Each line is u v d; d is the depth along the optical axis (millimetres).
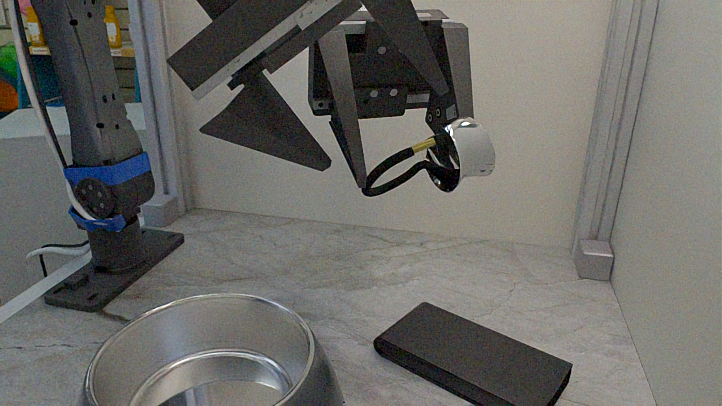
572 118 647
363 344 520
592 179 630
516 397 422
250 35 230
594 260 627
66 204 1434
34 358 493
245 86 280
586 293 608
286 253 696
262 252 698
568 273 650
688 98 441
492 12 623
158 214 760
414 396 454
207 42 232
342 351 510
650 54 558
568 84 633
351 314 567
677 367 408
